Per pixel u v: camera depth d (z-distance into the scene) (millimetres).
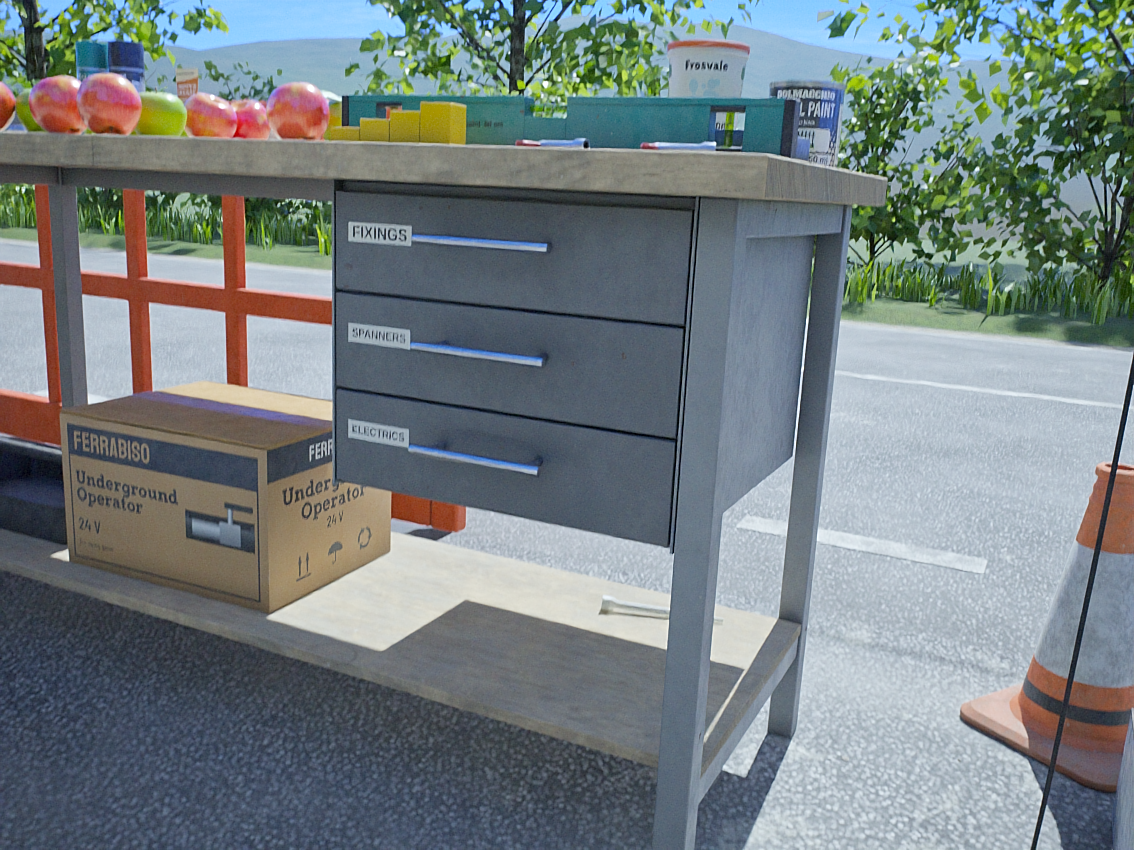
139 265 2521
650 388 1077
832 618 2128
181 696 1678
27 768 1456
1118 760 1576
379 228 1193
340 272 1230
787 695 1628
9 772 1445
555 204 1088
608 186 1000
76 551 1681
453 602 1608
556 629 1528
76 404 2266
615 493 1118
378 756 1532
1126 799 1329
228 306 2407
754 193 938
